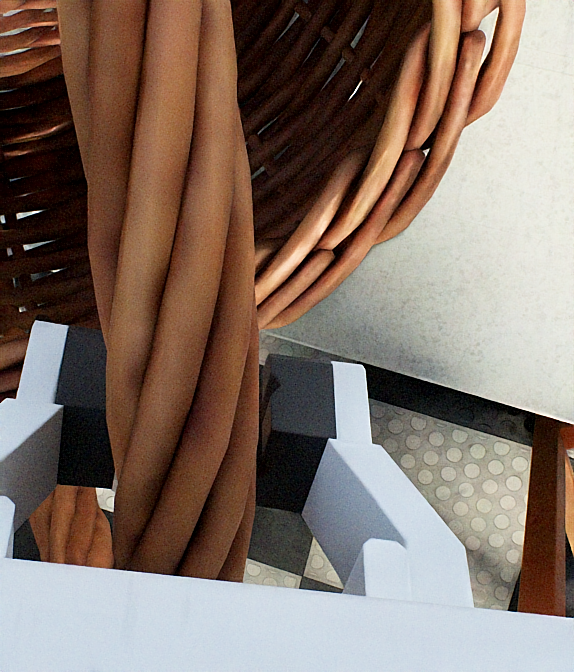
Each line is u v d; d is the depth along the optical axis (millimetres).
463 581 138
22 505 151
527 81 543
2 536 130
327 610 123
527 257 561
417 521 144
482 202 561
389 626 123
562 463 1292
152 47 120
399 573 137
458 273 572
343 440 153
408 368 590
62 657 112
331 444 152
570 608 1557
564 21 533
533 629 127
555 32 535
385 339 590
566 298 561
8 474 142
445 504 1570
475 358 580
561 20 533
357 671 118
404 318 584
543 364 571
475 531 1567
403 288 581
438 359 585
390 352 590
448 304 577
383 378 1552
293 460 156
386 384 1553
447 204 566
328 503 157
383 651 120
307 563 1644
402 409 1555
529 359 573
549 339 568
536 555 1010
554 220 554
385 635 122
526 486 1534
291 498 163
